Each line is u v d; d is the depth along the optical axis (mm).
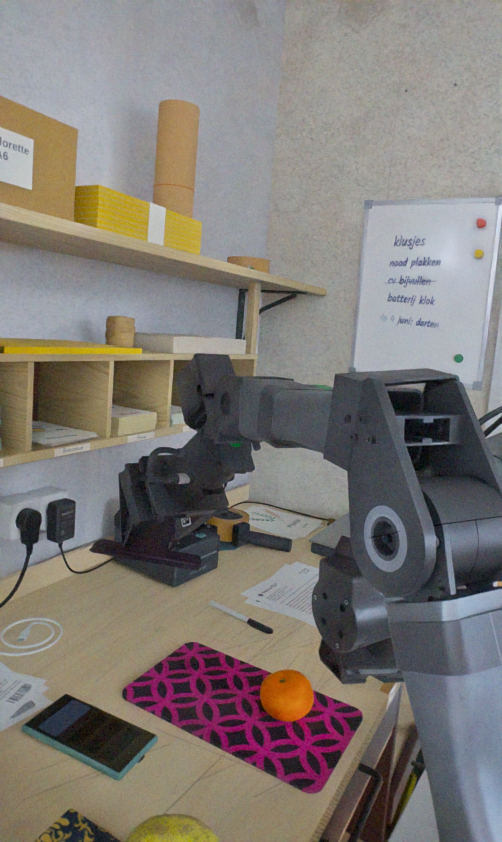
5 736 661
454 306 1372
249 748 669
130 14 1066
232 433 526
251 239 1552
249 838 555
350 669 521
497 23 1297
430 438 350
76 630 898
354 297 1507
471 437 356
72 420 946
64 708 703
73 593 1017
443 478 339
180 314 1320
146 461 645
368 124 1459
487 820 278
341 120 1494
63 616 936
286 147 1577
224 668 824
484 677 298
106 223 816
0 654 817
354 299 1508
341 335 1532
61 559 1059
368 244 1467
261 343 1655
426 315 1406
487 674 300
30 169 700
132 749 645
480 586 341
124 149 1098
